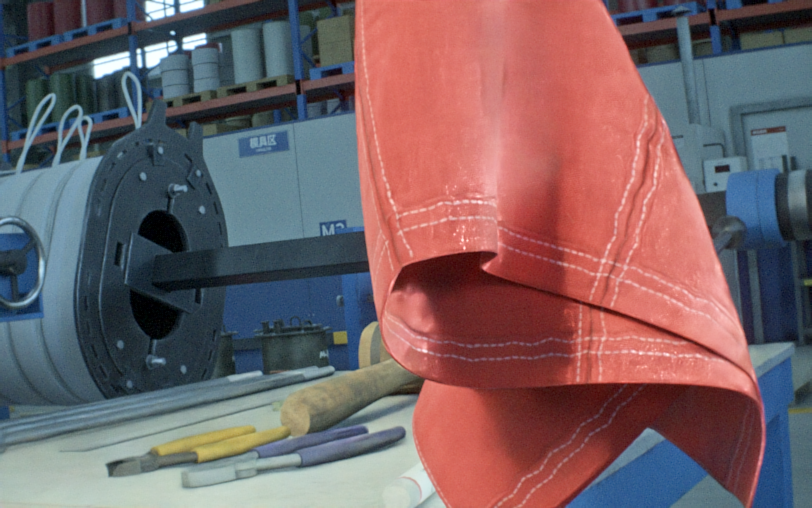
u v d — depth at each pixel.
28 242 1.578
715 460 0.472
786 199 1.539
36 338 1.968
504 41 0.438
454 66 0.408
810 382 6.676
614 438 0.456
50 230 2.005
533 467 0.460
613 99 0.447
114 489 0.760
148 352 2.033
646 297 0.424
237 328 12.415
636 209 0.435
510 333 0.446
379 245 0.404
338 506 0.644
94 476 0.822
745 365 0.423
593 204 0.440
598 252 0.435
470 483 0.474
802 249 9.726
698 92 10.159
